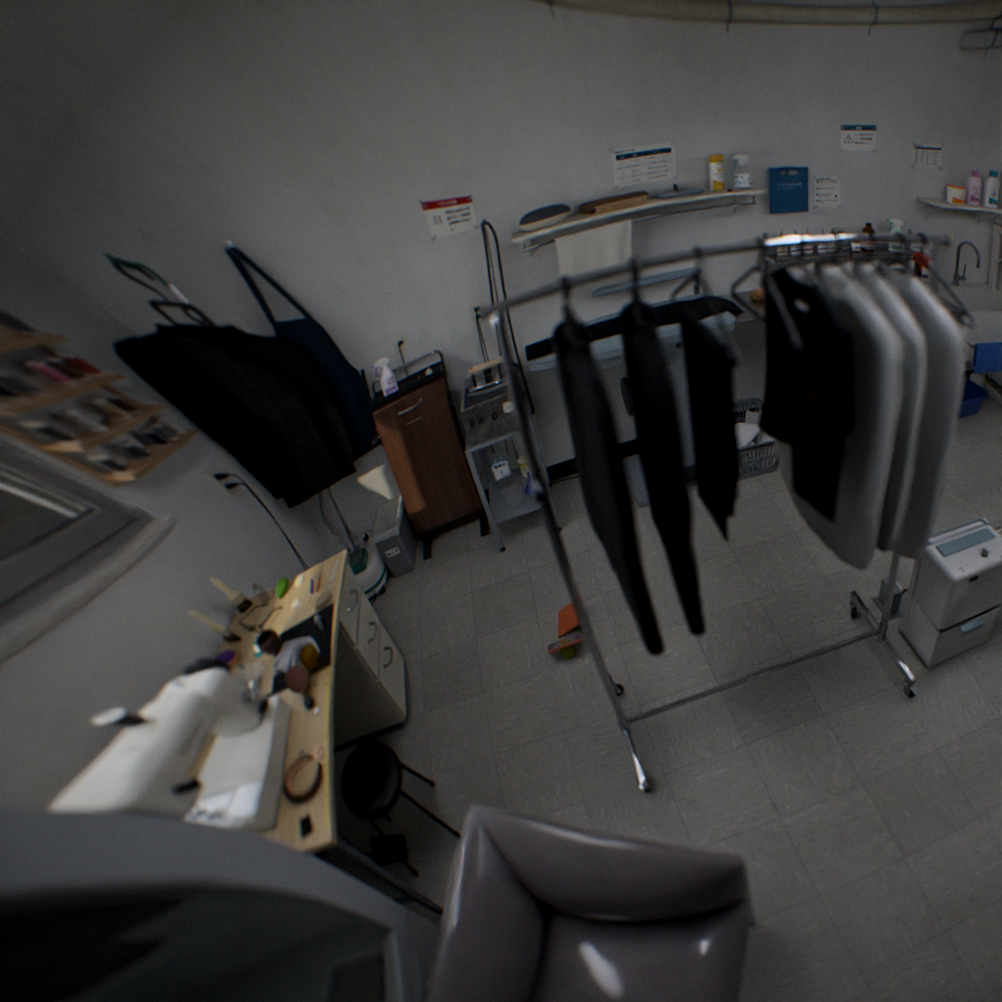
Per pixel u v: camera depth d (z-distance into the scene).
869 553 1.615
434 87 1.640
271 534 2.102
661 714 2.324
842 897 1.863
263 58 1.544
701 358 1.247
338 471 2.221
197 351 1.662
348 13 1.536
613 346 2.352
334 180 1.693
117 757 1.004
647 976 1.263
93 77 1.530
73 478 1.457
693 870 1.249
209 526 1.731
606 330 2.441
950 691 2.360
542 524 3.044
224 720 1.201
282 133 1.614
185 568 1.589
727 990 1.297
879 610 2.628
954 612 2.189
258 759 1.214
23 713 1.196
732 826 2.036
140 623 1.416
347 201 1.732
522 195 1.961
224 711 1.182
